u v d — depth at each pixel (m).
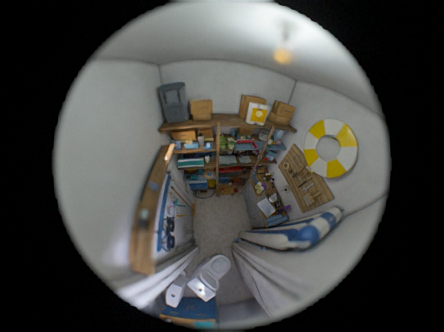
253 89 0.908
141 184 0.530
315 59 0.166
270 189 1.526
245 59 0.553
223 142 1.080
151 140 0.686
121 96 0.292
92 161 0.181
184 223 1.304
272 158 1.460
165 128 0.793
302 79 0.614
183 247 0.934
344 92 0.258
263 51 0.317
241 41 0.248
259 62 0.561
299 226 0.596
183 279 0.713
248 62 0.634
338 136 0.435
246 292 0.763
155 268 0.335
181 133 1.038
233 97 0.976
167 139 1.023
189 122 0.883
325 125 0.544
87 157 0.156
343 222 0.306
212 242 1.528
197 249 1.320
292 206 1.120
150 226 0.380
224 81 0.821
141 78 0.404
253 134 1.446
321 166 0.642
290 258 0.327
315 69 0.259
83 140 0.131
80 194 0.106
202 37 0.217
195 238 1.554
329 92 0.431
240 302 0.590
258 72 0.746
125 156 0.396
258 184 1.422
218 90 0.895
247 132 1.269
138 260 0.230
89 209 0.131
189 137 1.095
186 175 1.587
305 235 0.368
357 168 0.310
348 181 0.392
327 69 0.177
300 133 0.958
